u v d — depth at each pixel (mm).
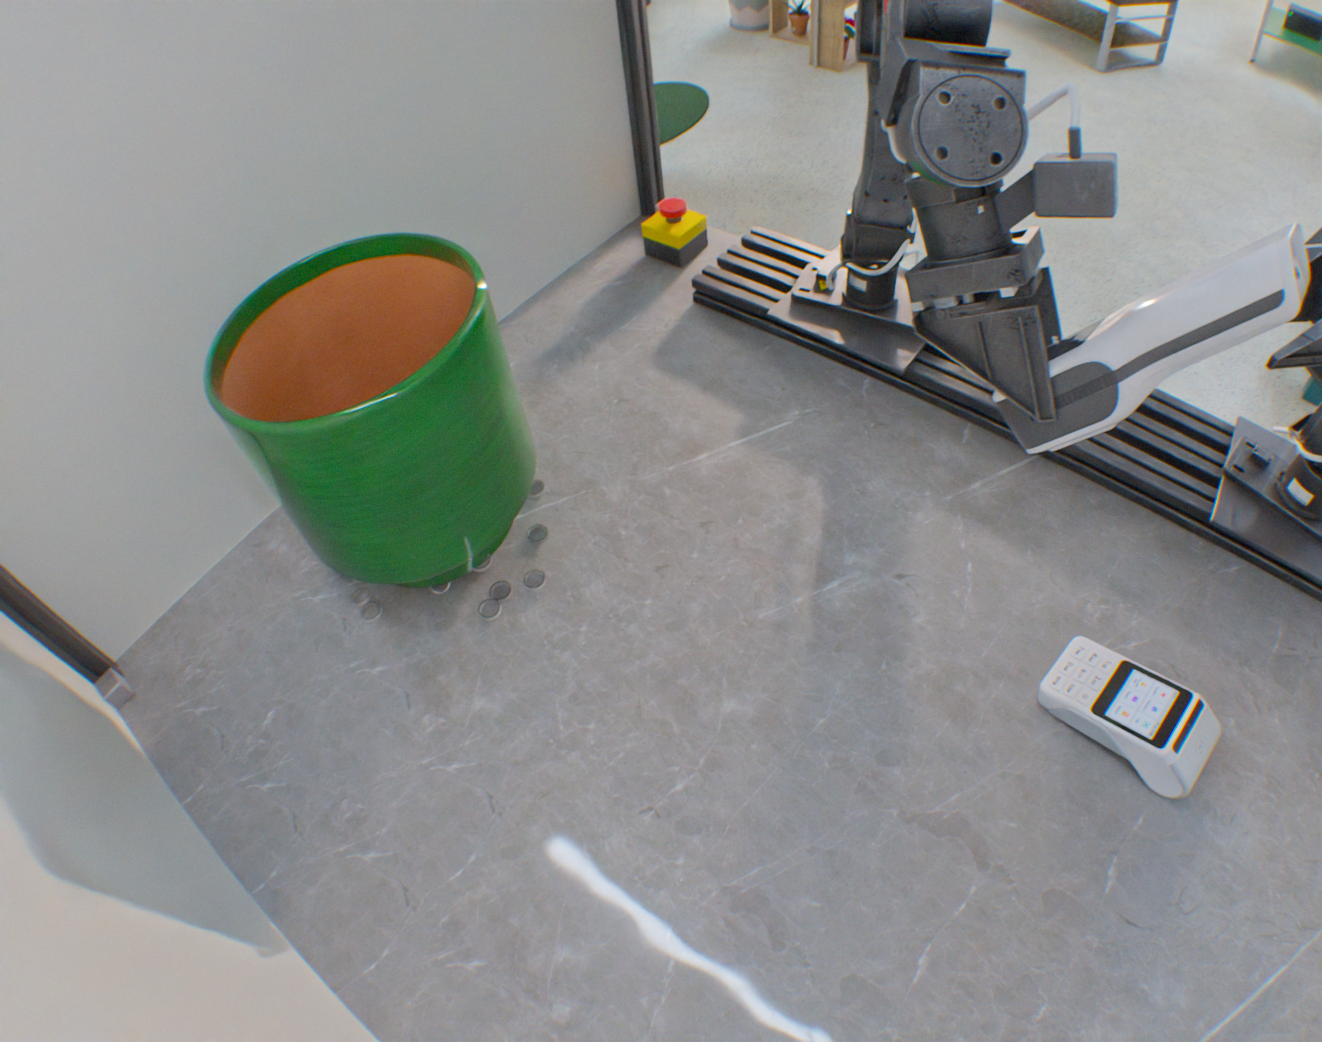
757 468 855
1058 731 644
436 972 556
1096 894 552
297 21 609
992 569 754
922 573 758
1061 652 691
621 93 1017
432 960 562
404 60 727
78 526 656
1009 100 341
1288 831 554
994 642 705
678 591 767
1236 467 742
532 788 653
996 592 738
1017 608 725
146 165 564
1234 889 533
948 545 776
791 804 630
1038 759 631
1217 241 2600
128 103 522
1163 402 829
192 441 735
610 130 1038
